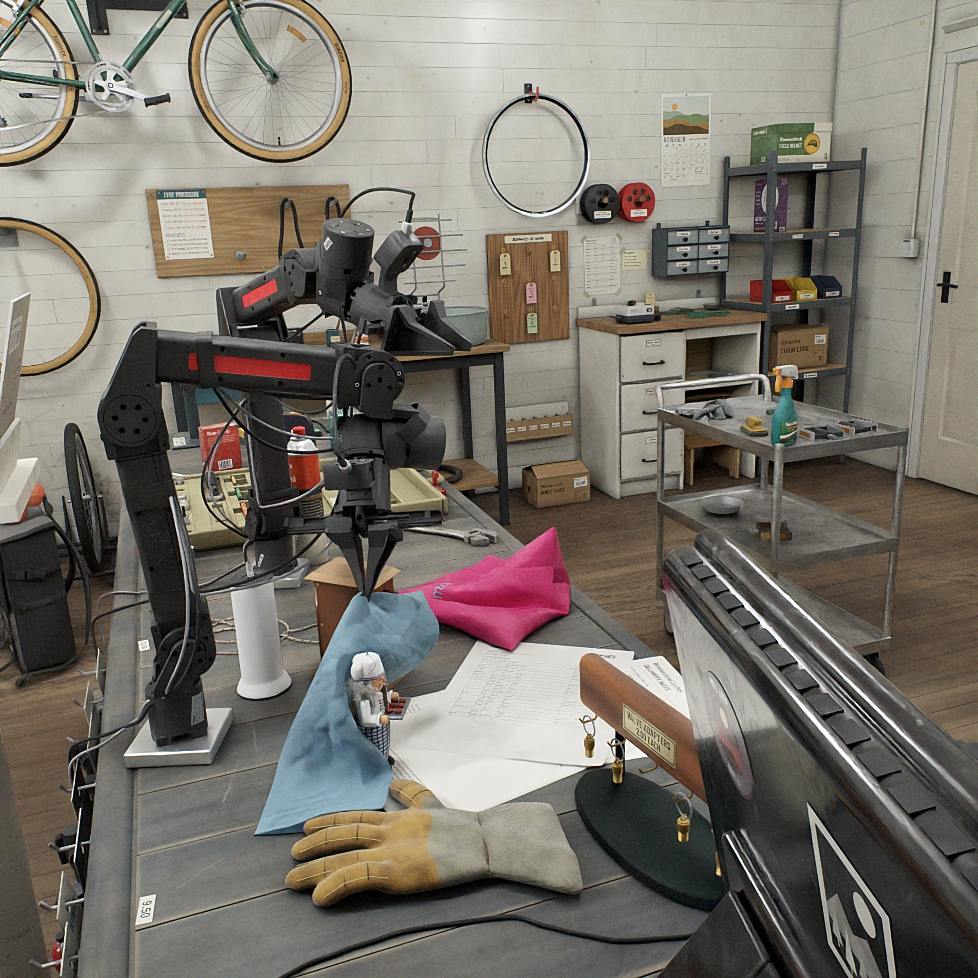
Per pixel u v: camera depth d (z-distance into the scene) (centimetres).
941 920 30.1
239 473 208.2
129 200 410.3
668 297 513.7
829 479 501.3
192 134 412.4
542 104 462.5
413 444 102.3
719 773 58.3
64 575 409.2
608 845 83.6
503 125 458.5
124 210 410.7
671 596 58.6
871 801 34.7
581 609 136.0
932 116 457.1
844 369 513.2
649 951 72.8
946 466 477.4
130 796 96.1
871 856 34.8
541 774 96.1
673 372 473.0
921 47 458.2
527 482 481.6
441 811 86.6
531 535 433.6
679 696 110.4
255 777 98.0
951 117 446.7
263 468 143.0
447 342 108.3
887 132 485.0
